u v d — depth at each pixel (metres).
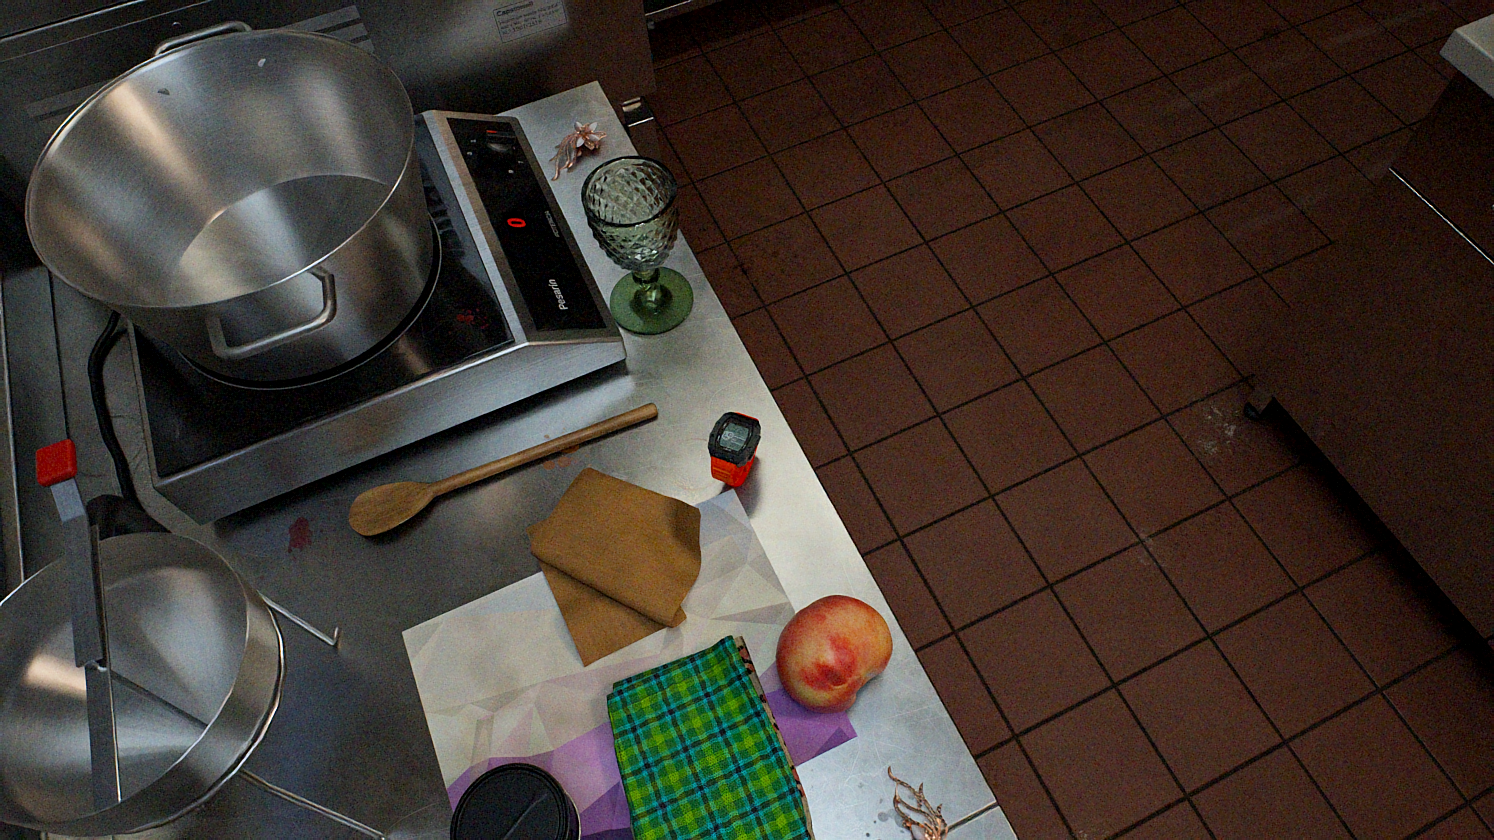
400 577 0.892
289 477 0.906
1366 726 1.668
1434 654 1.727
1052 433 1.971
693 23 2.633
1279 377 1.787
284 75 0.925
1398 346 1.517
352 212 0.979
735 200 2.310
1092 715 1.690
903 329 2.110
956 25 2.603
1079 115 2.420
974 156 2.360
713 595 0.872
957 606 1.795
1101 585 1.808
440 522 0.919
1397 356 1.526
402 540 0.911
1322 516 1.865
